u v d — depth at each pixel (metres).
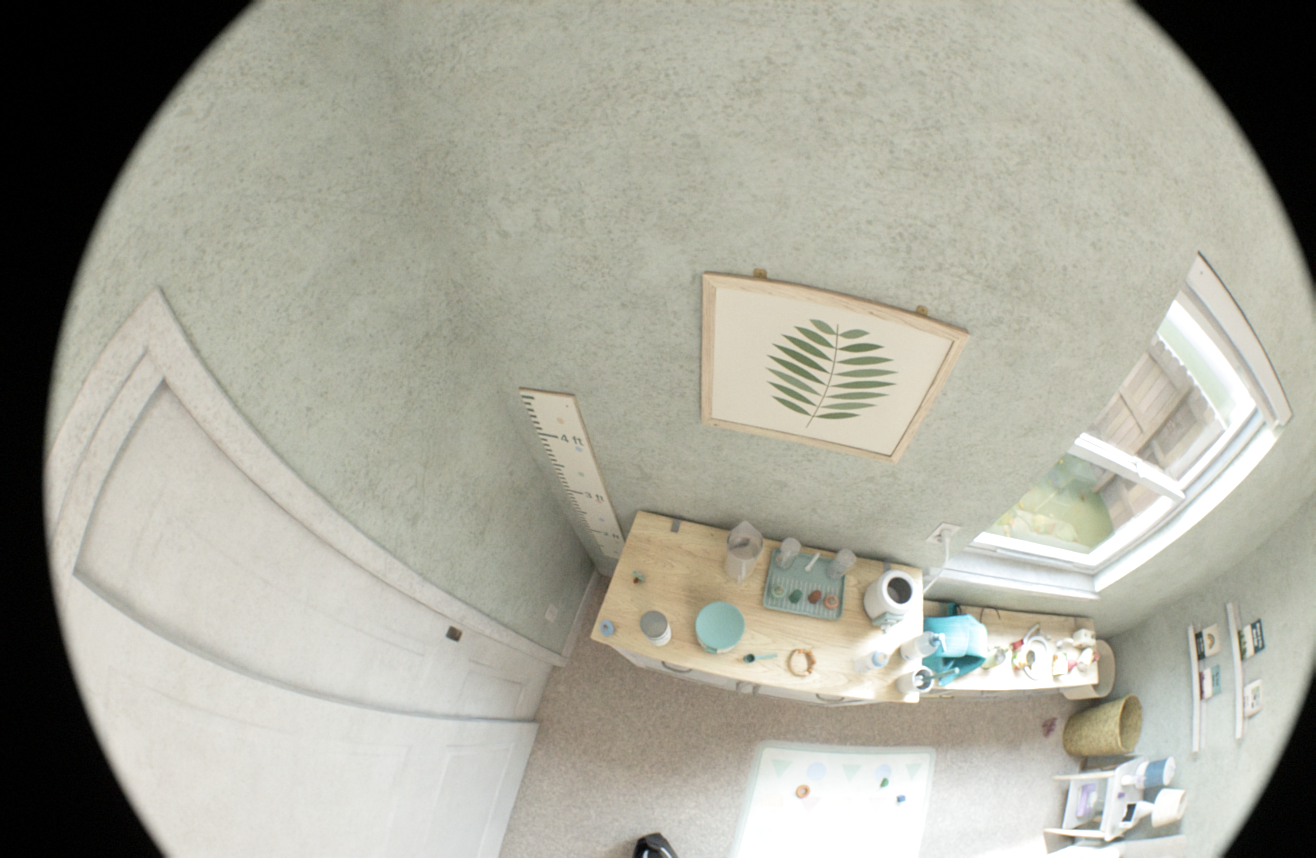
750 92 0.299
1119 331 0.320
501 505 1.068
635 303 0.635
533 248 0.568
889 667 0.923
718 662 0.965
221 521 0.257
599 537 1.585
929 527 0.938
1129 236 0.198
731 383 0.722
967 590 1.189
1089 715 1.061
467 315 0.735
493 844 1.025
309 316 0.350
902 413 0.653
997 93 0.173
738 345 0.644
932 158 0.296
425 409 0.695
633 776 1.408
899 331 0.522
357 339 0.468
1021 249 0.334
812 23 0.192
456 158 0.410
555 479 1.282
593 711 1.601
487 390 0.897
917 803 1.197
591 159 0.417
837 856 1.087
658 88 0.312
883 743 1.441
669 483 1.103
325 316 0.383
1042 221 0.282
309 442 0.413
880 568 1.115
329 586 0.510
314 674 0.440
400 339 0.572
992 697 1.430
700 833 1.229
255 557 0.333
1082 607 1.079
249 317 0.235
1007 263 0.362
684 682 1.702
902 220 0.387
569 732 1.527
